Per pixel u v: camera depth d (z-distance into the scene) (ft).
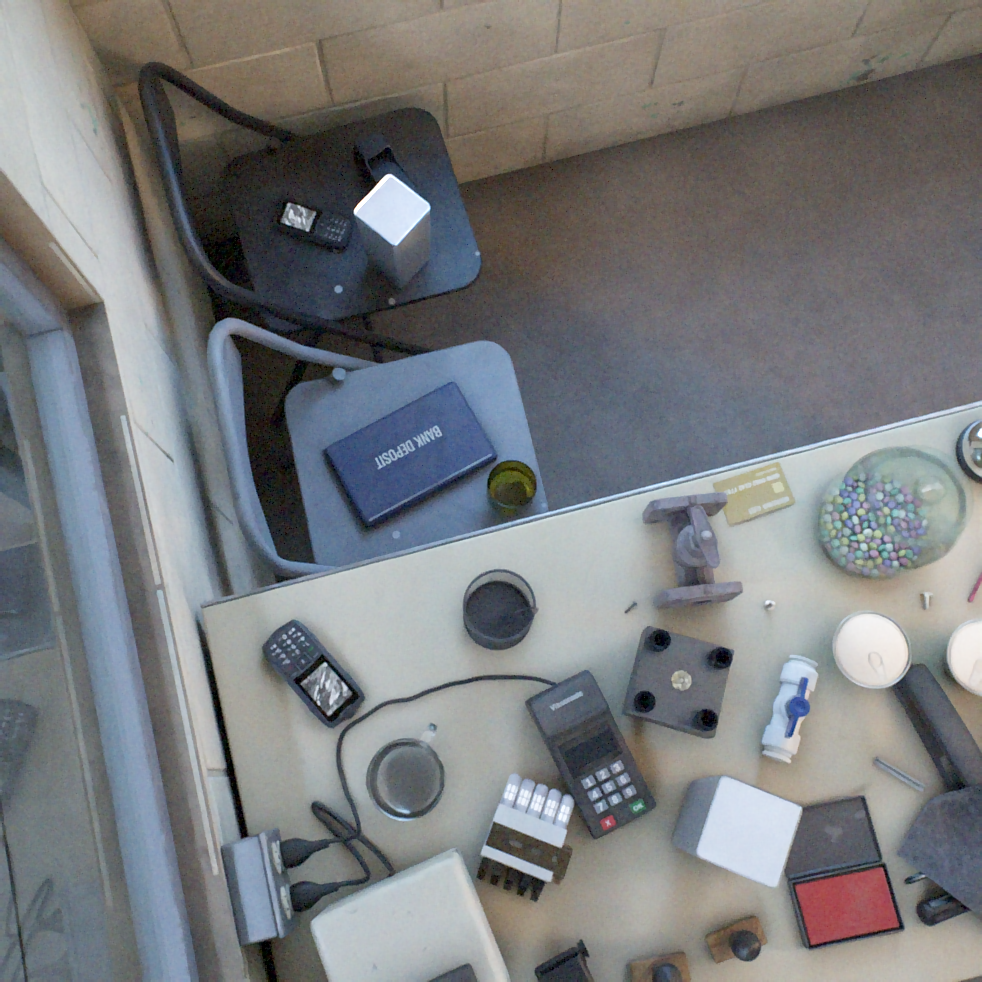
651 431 8.200
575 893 4.647
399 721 4.788
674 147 8.681
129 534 4.517
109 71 6.417
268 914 4.270
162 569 4.533
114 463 4.579
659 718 4.567
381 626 4.873
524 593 4.874
